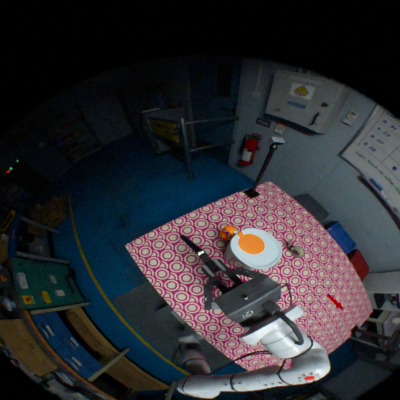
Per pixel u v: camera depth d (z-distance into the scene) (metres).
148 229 1.396
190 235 0.580
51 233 1.407
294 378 0.088
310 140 0.593
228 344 0.439
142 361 0.932
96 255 1.311
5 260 0.427
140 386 0.624
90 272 1.251
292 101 0.275
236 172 1.643
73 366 0.279
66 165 1.772
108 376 0.742
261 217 0.605
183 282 0.524
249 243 0.345
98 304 1.145
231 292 0.145
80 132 1.179
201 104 0.834
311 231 0.587
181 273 0.534
